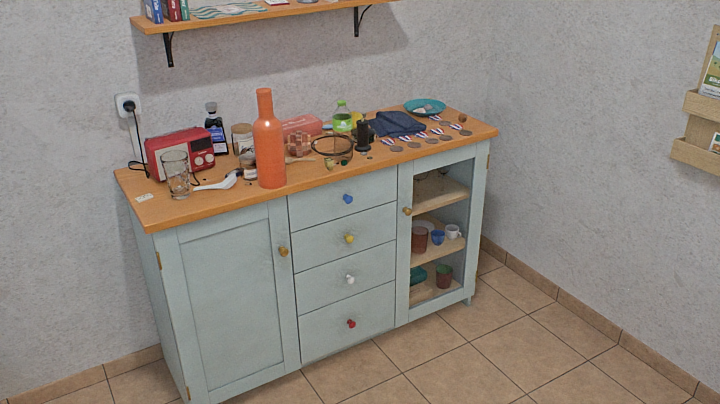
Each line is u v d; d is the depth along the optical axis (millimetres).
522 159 2629
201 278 1846
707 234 1968
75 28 1747
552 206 2548
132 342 2303
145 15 1818
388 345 2442
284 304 2059
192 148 1875
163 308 1942
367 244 2142
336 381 2275
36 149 1832
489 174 2851
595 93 2203
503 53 2556
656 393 2193
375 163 1977
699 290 2048
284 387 2253
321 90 2263
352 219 2055
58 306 2084
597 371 2295
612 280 2371
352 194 2008
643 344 2315
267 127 1728
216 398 2080
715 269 1976
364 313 2288
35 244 1952
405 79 2444
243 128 1982
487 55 2619
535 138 2527
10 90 1728
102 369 2274
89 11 1747
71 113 1840
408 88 2472
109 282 2146
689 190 1982
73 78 1801
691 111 1841
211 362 2008
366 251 2154
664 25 1903
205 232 1777
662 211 2092
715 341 2047
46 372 2168
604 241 2353
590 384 2238
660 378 2257
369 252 2164
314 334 2196
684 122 1933
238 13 1798
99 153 1935
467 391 2220
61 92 1800
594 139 2263
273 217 1881
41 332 2092
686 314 2118
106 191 2000
